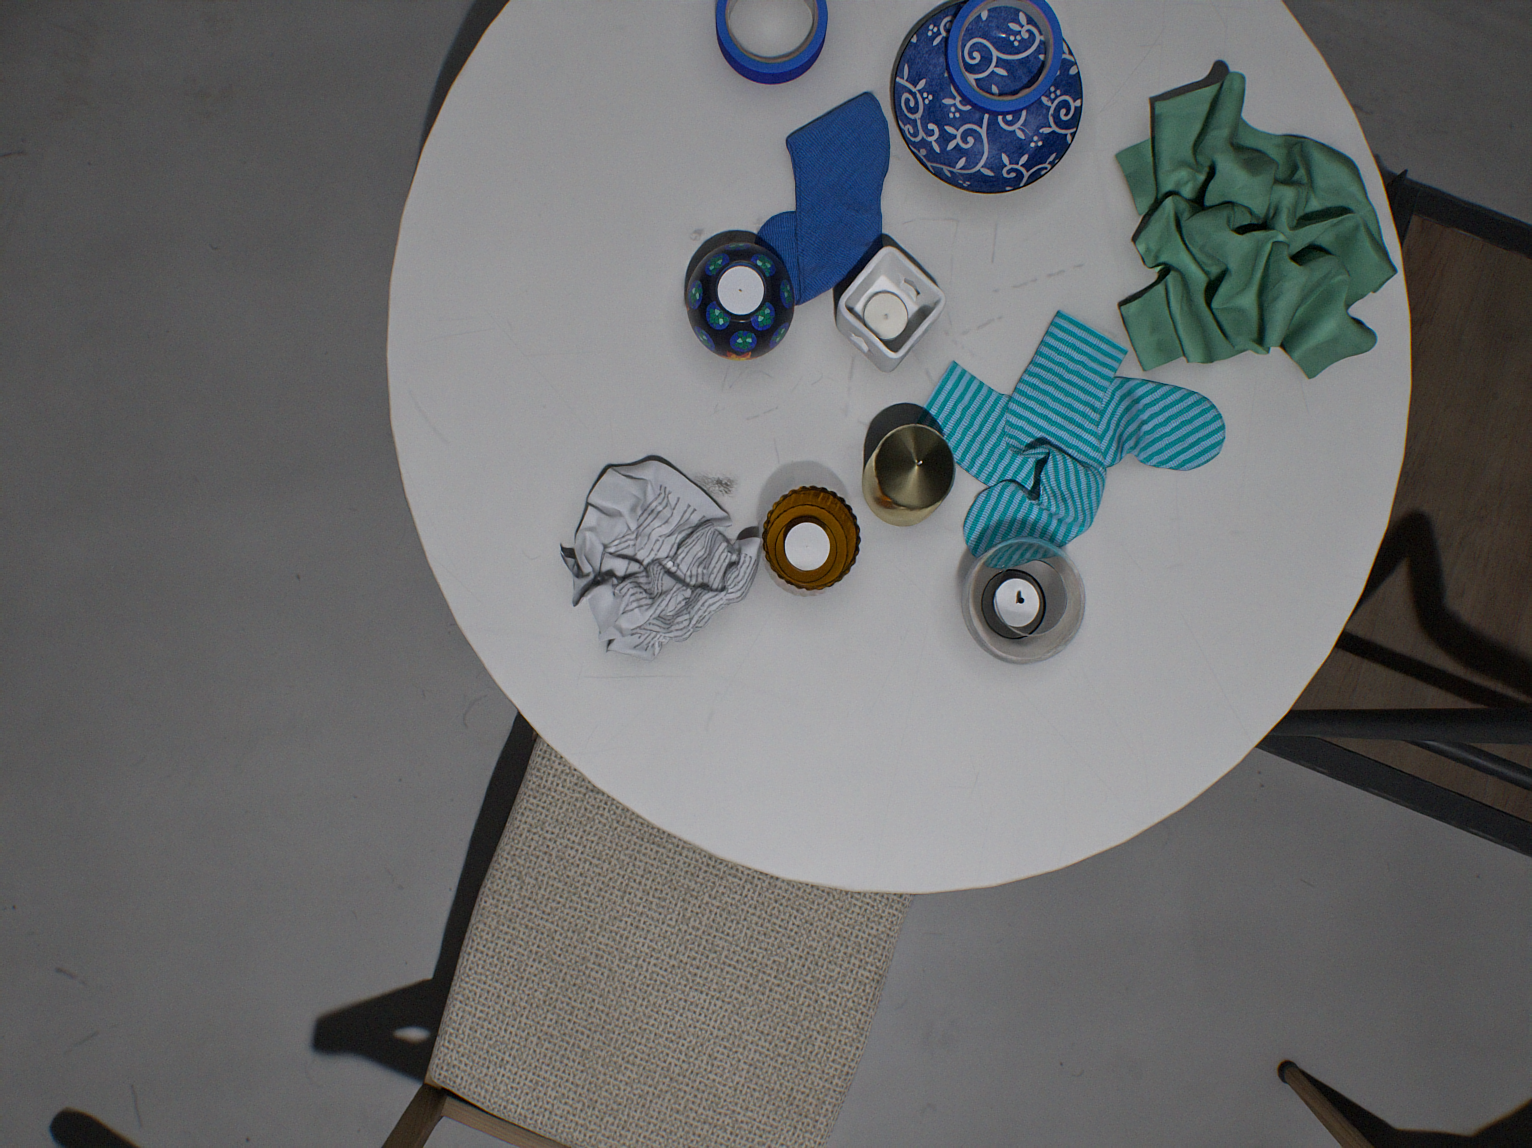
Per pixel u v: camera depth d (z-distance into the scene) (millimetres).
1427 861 1946
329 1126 1919
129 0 2071
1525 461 1830
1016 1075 1921
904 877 1199
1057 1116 1916
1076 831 1202
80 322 2026
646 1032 1484
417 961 1939
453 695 1973
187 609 1986
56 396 2016
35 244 2037
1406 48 2055
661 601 1176
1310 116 1261
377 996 1935
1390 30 2058
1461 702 1801
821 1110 1480
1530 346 1844
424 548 1228
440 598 1986
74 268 2033
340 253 2033
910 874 1200
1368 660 1807
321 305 2026
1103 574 1223
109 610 1986
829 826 1204
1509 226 1861
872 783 1207
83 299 2029
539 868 1503
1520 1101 1915
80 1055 1929
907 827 1203
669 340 1244
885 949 1501
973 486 1231
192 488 2002
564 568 1225
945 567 1224
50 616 1986
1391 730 1359
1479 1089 1917
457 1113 1522
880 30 1270
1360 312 1244
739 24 1271
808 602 1222
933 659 1217
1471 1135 1911
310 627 1983
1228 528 1226
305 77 2058
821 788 1207
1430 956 1934
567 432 1237
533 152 1261
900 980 1934
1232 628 1218
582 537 1222
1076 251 1250
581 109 1264
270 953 1941
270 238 2036
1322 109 1261
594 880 1501
